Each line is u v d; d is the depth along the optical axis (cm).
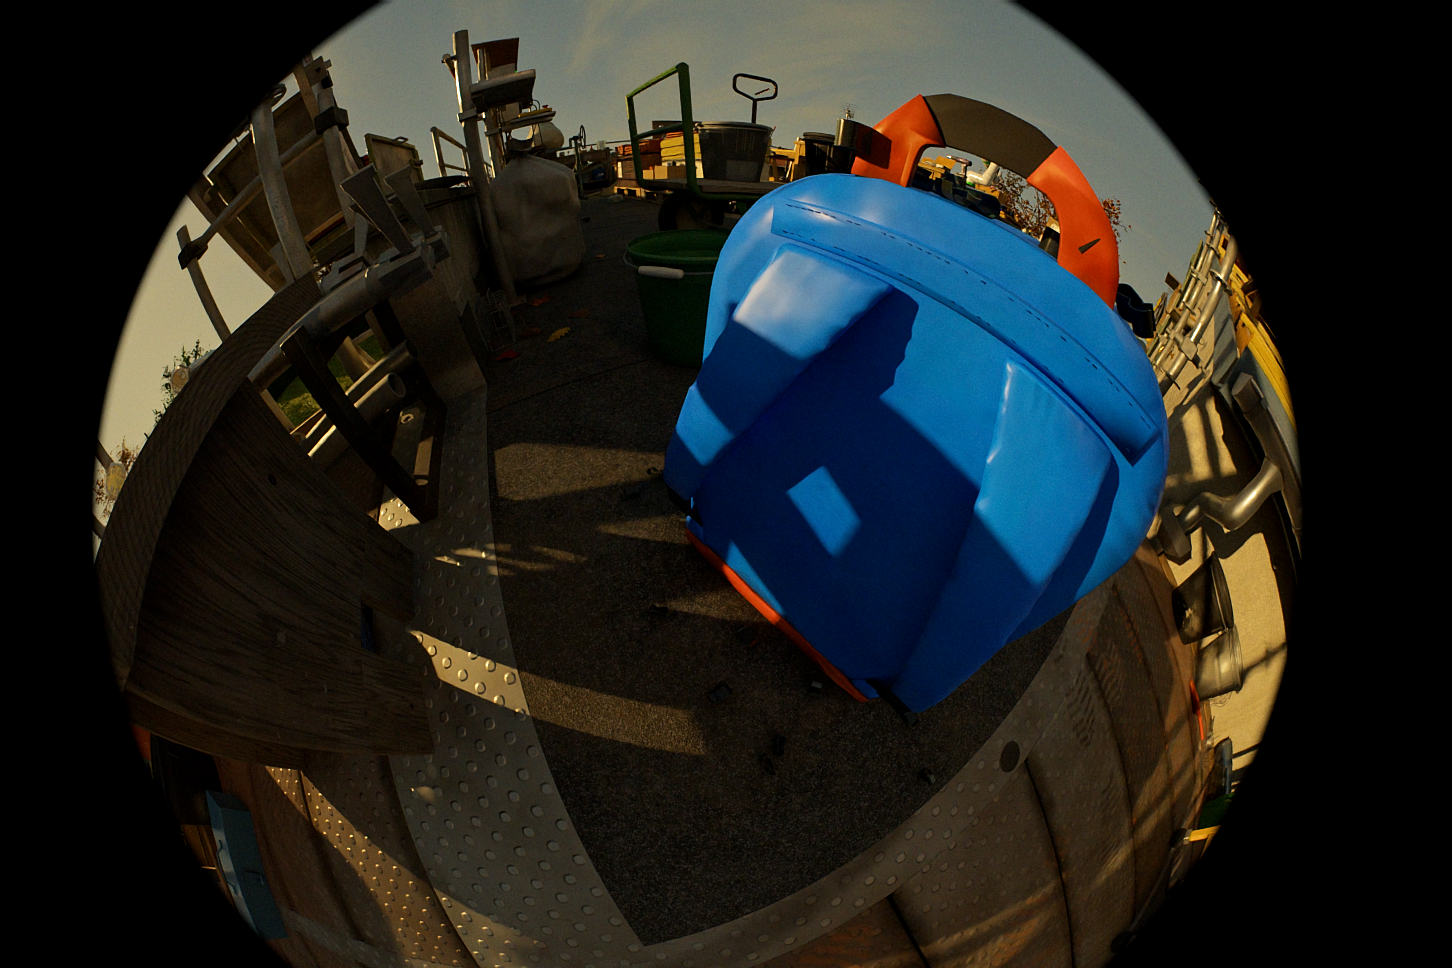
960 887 18.7
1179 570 37.1
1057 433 7.5
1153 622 33.6
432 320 51.3
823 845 26.8
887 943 15.9
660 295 56.4
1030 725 30.7
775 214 11.9
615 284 102.1
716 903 23.0
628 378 69.2
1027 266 5.9
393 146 43.6
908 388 13.3
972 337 9.4
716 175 83.9
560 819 28.3
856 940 17.3
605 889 23.5
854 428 17.3
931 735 33.0
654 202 238.5
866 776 31.2
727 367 17.2
